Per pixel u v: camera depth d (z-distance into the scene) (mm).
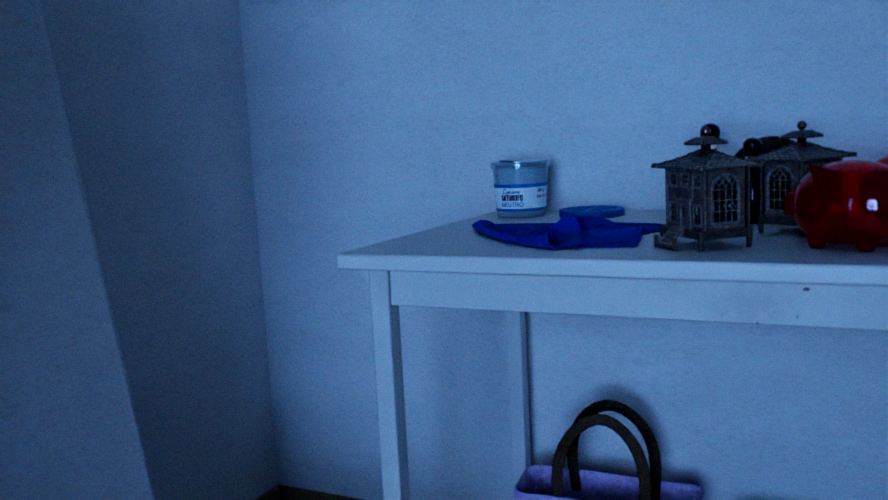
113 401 1288
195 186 1776
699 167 995
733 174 1021
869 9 1349
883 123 1364
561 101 1594
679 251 1036
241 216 1907
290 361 1972
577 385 1664
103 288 1305
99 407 1265
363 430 1908
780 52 1415
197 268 1785
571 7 1559
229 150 1868
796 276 910
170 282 1717
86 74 1525
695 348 1551
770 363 1496
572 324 1650
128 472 1291
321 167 1854
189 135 1757
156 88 1674
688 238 1143
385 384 1196
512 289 1093
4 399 1136
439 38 1685
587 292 1049
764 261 934
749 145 1244
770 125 1439
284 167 1898
